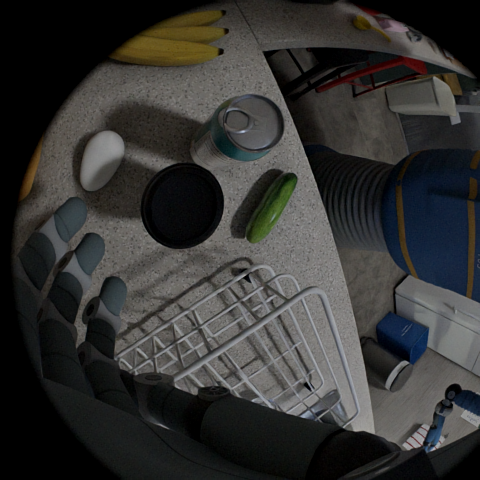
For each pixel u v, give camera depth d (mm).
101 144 166
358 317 1967
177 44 159
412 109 1357
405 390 1775
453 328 1575
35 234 78
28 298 57
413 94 1251
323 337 436
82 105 154
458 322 1499
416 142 1793
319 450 60
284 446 64
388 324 2083
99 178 184
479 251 473
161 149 228
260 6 197
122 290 157
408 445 1275
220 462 61
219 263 302
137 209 235
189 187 163
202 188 168
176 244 168
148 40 136
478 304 1474
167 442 52
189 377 324
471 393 617
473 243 478
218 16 159
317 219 355
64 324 91
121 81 169
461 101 2213
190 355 316
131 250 243
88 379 94
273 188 285
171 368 306
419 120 1755
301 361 427
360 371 549
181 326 299
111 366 113
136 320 266
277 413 87
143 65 174
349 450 55
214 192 172
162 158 232
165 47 155
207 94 229
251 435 72
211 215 178
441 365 1786
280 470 55
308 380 456
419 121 1758
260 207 286
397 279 2118
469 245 492
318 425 74
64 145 160
